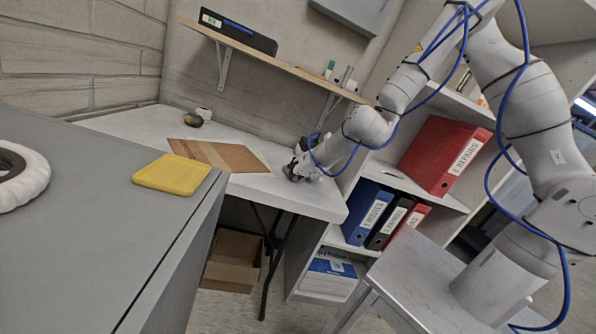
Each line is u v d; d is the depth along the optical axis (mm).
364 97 927
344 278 1065
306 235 1075
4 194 202
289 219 1271
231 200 1178
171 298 263
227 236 1110
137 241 240
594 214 308
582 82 699
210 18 678
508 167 825
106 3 542
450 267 545
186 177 377
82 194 266
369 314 1202
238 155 732
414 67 406
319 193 724
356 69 934
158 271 222
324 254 1150
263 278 1142
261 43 715
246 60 883
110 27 574
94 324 166
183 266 272
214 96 934
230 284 980
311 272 1015
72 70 511
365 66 931
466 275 433
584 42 727
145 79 788
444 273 508
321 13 833
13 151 250
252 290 1058
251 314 956
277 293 1096
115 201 276
